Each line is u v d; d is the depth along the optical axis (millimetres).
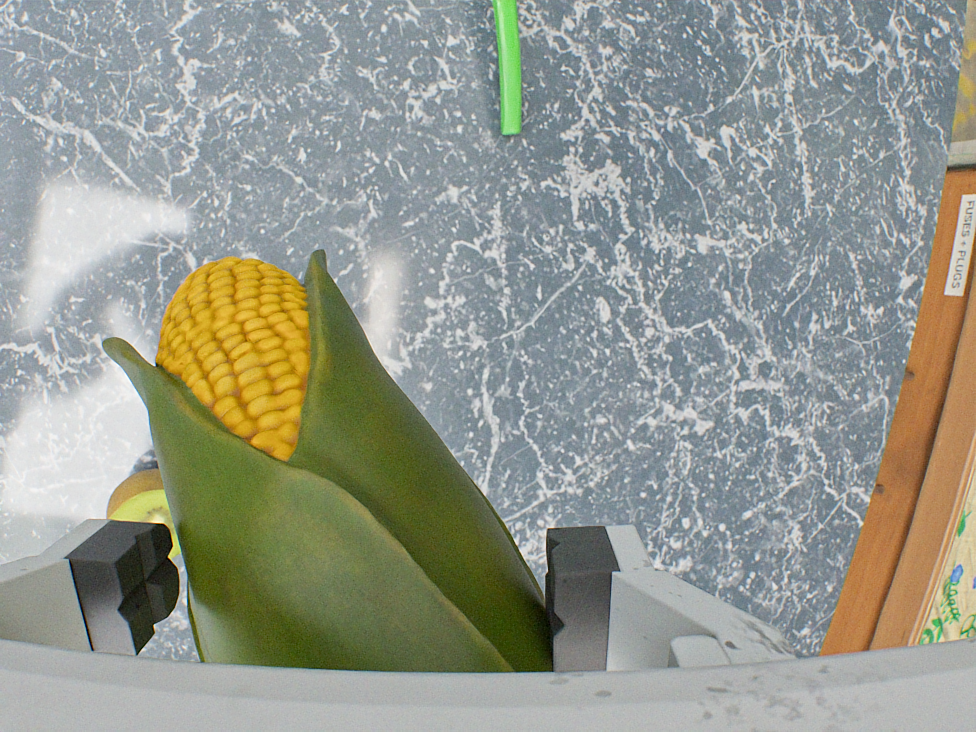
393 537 89
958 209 589
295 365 111
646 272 426
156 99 319
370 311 373
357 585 85
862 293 492
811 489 504
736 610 74
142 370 117
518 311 401
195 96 325
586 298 414
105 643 91
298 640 83
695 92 418
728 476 473
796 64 442
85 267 320
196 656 368
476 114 375
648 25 401
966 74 1665
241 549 90
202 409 105
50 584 85
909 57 478
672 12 405
